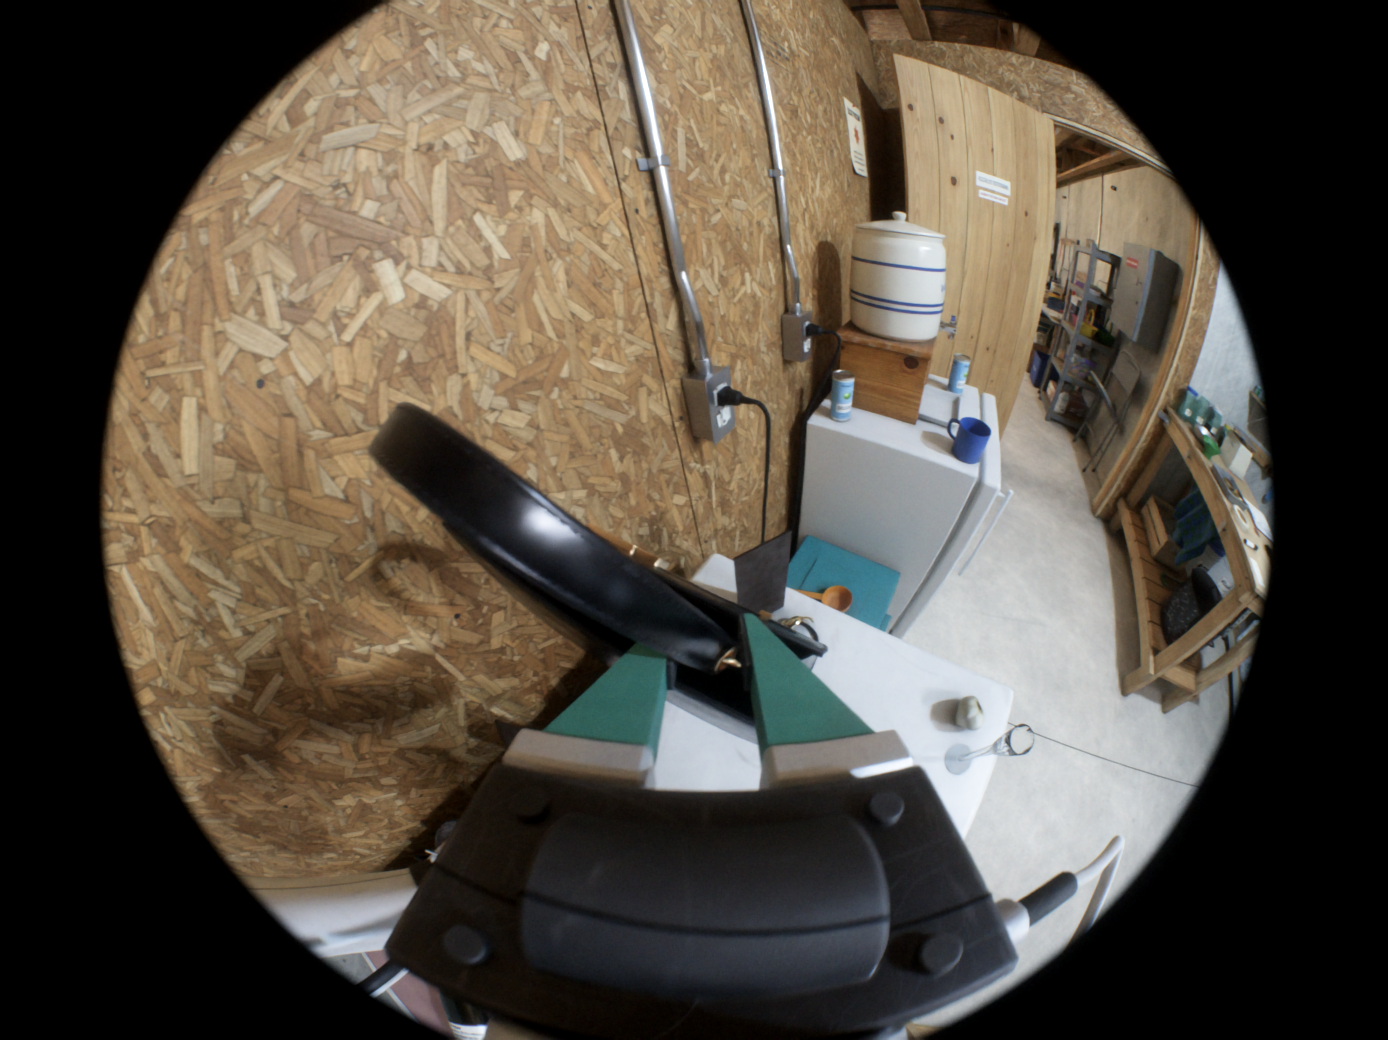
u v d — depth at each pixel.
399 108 0.092
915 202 0.763
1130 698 0.546
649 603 0.083
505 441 0.317
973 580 1.241
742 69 0.288
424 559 0.280
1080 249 1.042
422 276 0.193
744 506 0.827
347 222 0.122
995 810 0.586
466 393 0.267
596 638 0.144
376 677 0.252
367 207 0.128
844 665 0.410
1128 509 0.932
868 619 0.828
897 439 0.730
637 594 0.080
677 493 0.587
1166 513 0.719
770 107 0.355
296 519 0.168
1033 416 1.953
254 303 0.091
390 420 0.064
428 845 0.325
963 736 0.295
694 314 0.422
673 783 0.340
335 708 0.209
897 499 0.792
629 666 0.096
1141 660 0.532
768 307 0.610
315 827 0.154
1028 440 1.778
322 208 0.100
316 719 0.188
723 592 0.528
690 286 0.402
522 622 0.407
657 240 0.358
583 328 0.338
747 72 0.297
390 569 0.252
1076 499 1.342
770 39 0.272
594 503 0.445
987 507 0.623
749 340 0.598
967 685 0.339
